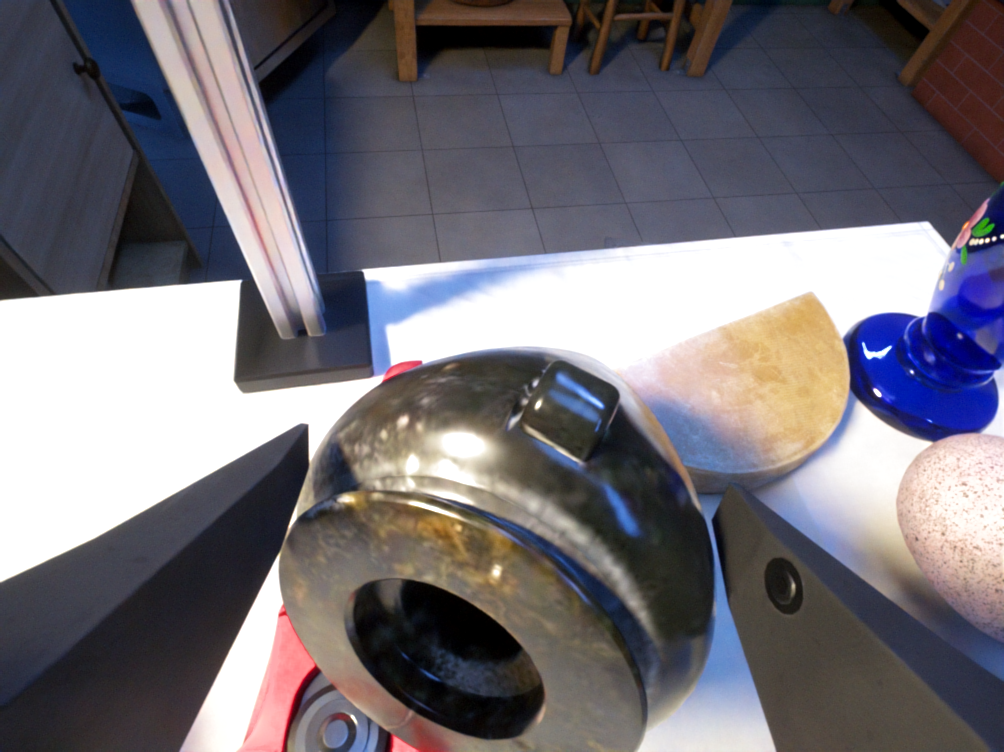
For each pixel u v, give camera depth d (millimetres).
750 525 94
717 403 231
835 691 73
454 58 2044
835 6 2517
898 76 2250
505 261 304
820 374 244
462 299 287
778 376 241
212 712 181
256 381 239
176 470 224
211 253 1427
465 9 1845
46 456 223
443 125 1814
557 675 85
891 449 260
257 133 165
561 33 1919
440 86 1936
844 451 257
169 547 62
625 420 95
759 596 89
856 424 266
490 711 105
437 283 291
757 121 1994
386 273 292
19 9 787
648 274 309
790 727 81
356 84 1897
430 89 1920
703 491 232
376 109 1829
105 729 56
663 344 283
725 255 323
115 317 262
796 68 2232
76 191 880
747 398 234
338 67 1944
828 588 76
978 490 195
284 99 1814
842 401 238
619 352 277
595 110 1940
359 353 249
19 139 756
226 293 275
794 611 81
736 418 229
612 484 83
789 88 2141
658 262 315
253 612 199
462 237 1540
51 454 224
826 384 242
